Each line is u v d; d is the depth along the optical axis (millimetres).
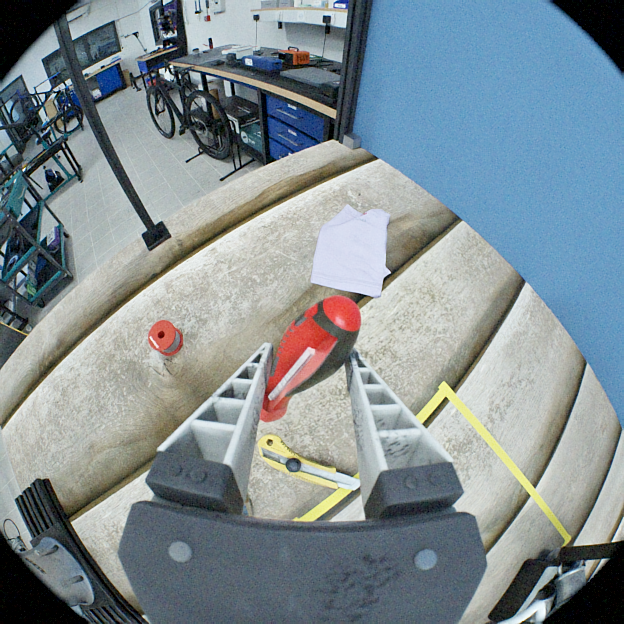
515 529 275
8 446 255
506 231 493
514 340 446
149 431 345
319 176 612
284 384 158
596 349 390
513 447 352
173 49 2285
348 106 575
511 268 528
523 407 385
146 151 2189
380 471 68
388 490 61
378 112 557
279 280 475
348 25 367
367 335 438
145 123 2563
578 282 382
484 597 206
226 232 520
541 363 425
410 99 463
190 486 57
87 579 148
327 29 1116
